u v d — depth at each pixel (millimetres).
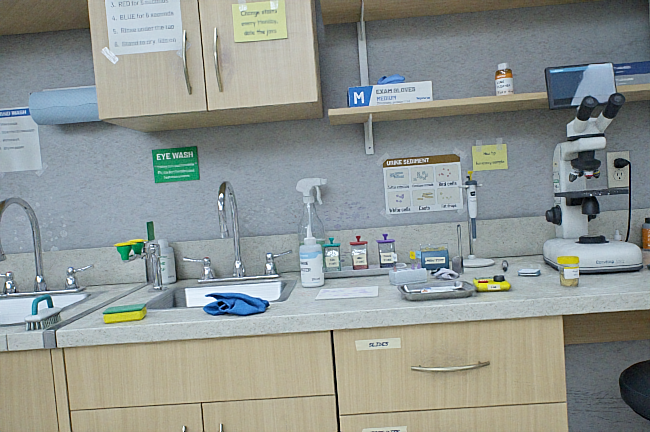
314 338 1193
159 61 1461
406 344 1187
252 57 1452
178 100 1465
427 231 1770
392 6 1620
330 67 1772
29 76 1808
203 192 1809
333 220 1799
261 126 1790
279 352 1198
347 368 1194
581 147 1407
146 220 1821
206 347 1203
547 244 1560
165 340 1182
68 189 1825
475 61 1754
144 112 1470
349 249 1782
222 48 1453
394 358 1189
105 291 1664
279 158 1794
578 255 1369
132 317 1226
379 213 1792
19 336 1191
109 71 1467
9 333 1197
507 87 1565
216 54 1421
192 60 1458
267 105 1458
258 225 1808
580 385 1800
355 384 1196
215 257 1799
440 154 1774
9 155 1825
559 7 1735
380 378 1193
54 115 1695
